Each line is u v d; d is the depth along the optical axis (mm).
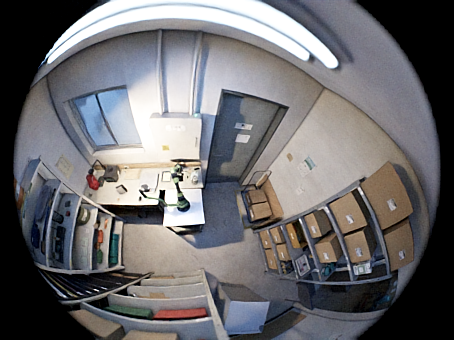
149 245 1510
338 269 750
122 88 707
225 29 395
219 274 1505
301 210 1505
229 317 631
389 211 301
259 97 1059
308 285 1160
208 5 113
